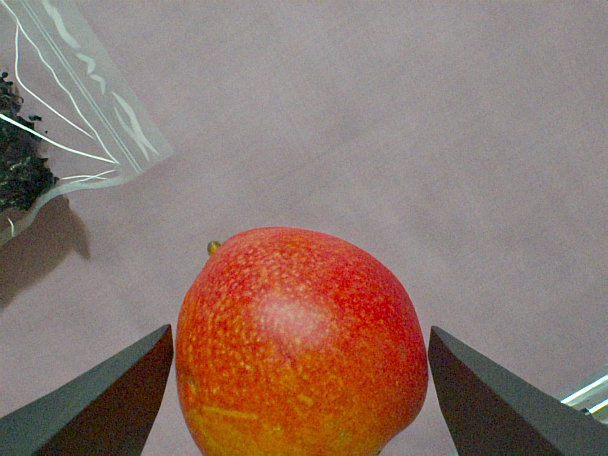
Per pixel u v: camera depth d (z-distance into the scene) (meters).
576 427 0.075
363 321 0.102
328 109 0.269
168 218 0.275
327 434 0.096
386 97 0.269
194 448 0.293
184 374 0.111
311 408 0.095
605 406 0.262
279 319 0.100
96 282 0.279
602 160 0.275
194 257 0.278
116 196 0.273
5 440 0.070
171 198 0.274
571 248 0.281
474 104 0.270
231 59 0.265
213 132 0.270
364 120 0.270
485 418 0.091
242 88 0.267
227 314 0.105
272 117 0.269
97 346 0.284
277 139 0.271
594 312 0.286
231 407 0.098
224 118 0.269
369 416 0.098
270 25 0.263
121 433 0.094
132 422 0.098
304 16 0.262
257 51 0.264
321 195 0.275
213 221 0.276
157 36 0.263
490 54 0.267
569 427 0.075
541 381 0.291
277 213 0.276
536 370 0.290
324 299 0.103
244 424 0.097
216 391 0.100
